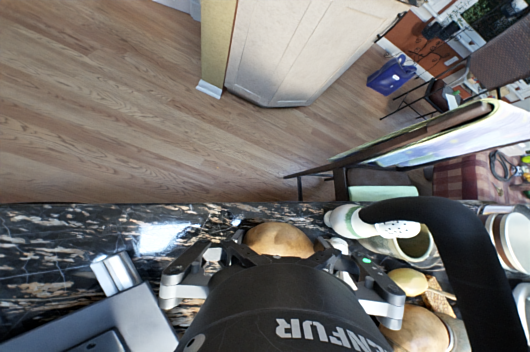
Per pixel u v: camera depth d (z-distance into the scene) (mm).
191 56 1240
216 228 212
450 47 2114
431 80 1663
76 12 1028
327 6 624
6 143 797
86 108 940
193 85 1196
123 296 149
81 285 159
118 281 157
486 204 471
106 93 991
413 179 1892
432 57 2263
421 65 2386
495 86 1582
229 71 1028
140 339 147
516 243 367
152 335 150
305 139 1457
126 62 1068
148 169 983
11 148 799
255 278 67
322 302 54
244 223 226
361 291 103
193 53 1251
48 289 151
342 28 742
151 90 1086
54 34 962
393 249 217
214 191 1090
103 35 1054
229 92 1289
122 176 931
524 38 1297
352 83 1874
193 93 1183
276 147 1333
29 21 933
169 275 94
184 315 182
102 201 877
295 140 1415
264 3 672
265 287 60
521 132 491
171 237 193
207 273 198
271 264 77
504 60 1432
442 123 428
